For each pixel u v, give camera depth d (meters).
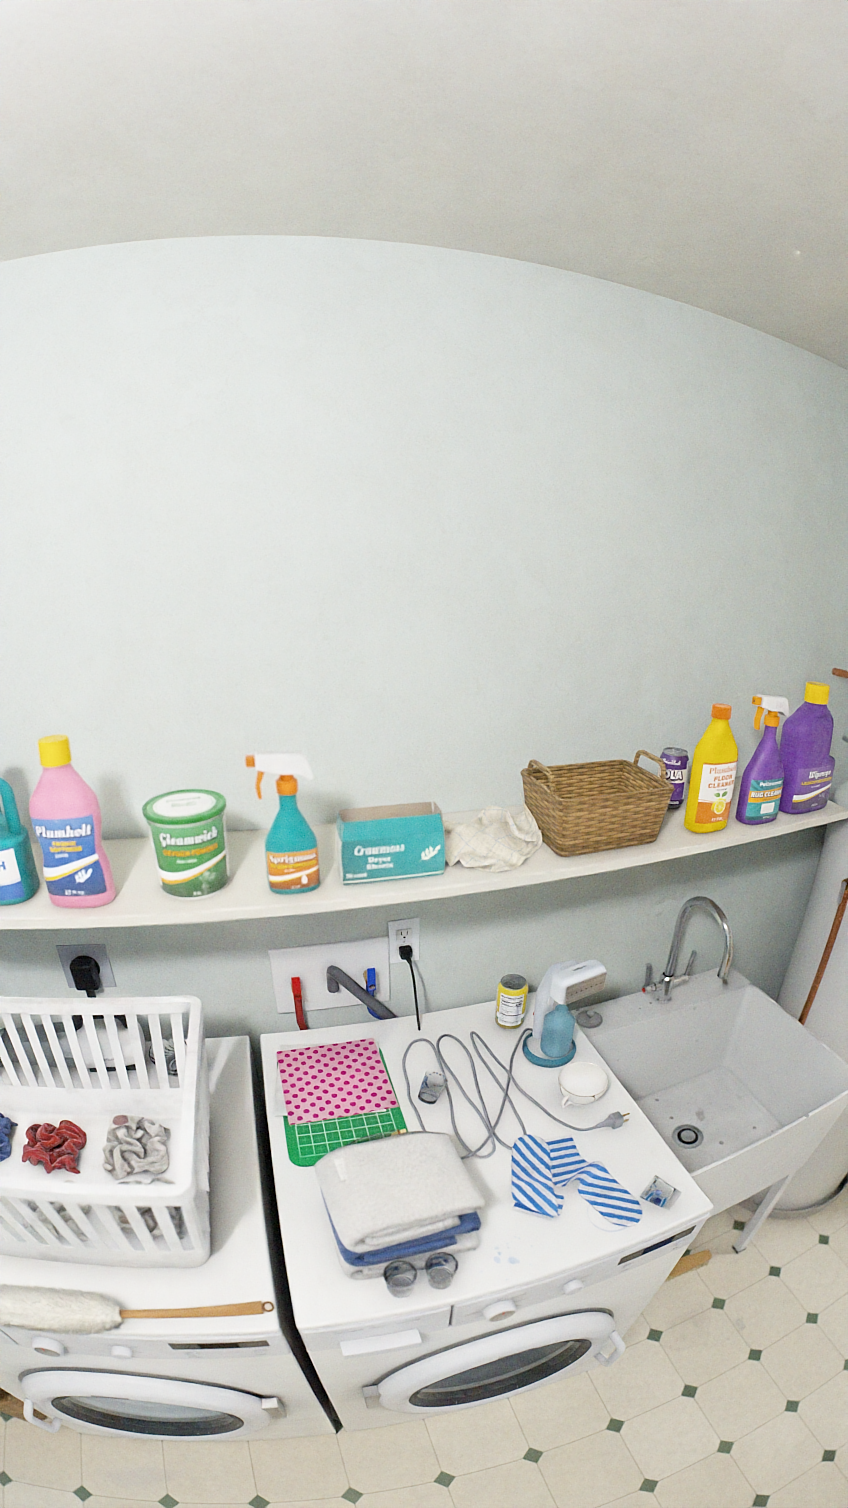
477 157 0.643
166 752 1.089
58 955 1.132
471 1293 0.643
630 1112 0.981
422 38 0.382
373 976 1.251
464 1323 0.668
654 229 0.795
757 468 1.235
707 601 1.287
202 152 0.587
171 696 1.066
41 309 0.810
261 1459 0.733
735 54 0.318
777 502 1.272
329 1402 0.936
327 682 1.131
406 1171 0.747
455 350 1.019
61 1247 0.588
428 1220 0.674
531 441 1.101
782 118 0.407
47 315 0.818
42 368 0.847
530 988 1.447
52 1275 0.582
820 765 1.157
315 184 0.716
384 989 1.327
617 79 0.422
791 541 1.309
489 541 1.134
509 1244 0.727
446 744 1.220
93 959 1.141
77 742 1.042
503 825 1.121
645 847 1.072
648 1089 1.467
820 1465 0.466
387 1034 1.239
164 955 1.190
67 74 0.345
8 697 0.987
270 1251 0.735
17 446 0.875
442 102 0.511
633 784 1.176
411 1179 0.733
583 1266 0.689
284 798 0.897
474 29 0.362
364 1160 0.761
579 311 1.046
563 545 1.171
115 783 1.079
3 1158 0.768
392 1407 0.696
